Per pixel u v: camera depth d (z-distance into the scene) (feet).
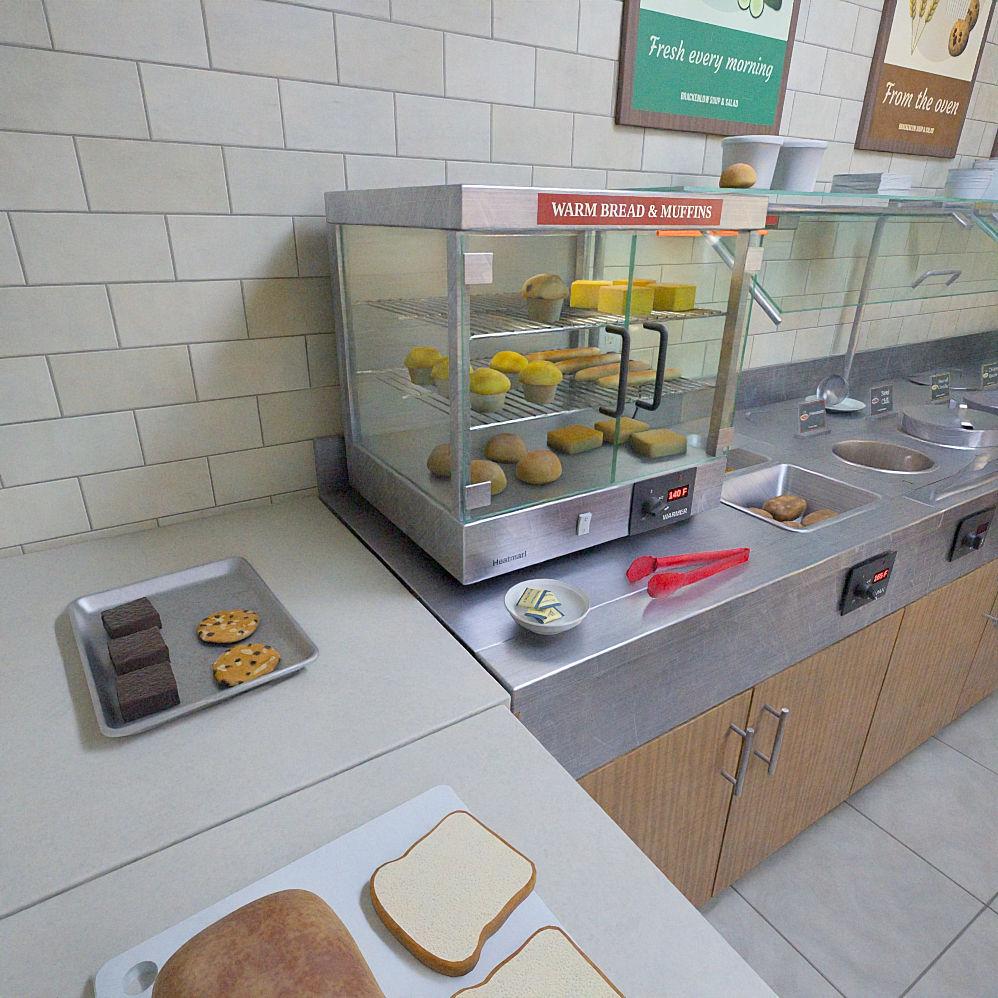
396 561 3.579
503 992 1.526
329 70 3.622
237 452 4.062
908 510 4.305
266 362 3.969
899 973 4.502
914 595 4.711
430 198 2.693
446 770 2.238
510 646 2.886
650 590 3.222
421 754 2.303
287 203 3.735
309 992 1.237
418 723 2.443
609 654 2.887
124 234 3.376
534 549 3.358
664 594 3.262
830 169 6.108
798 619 3.879
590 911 1.794
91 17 3.035
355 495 4.411
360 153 3.857
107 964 1.615
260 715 2.472
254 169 3.589
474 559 3.163
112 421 3.634
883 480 5.030
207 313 3.705
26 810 2.074
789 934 4.729
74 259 3.301
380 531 3.915
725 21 4.849
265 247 3.749
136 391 3.648
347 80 3.686
